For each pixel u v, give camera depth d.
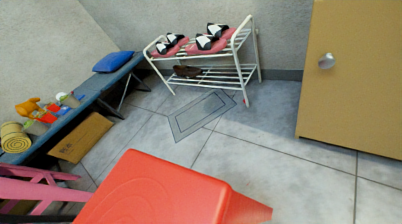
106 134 1.212
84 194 0.757
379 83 0.294
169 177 0.240
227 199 0.195
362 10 0.228
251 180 0.574
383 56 0.258
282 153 0.596
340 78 0.323
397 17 0.216
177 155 0.792
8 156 0.869
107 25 1.356
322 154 0.542
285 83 0.838
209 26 0.714
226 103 0.912
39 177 0.815
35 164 1.266
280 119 0.700
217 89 1.041
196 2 0.757
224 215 0.188
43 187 0.644
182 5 0.811
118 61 1.171
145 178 0.256
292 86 0.804
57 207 0.876
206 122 0.870
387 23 0.226
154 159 0.279
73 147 1.063
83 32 1.353
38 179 0.812
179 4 0.815
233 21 0.738
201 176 0.222
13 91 1.103
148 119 1.124
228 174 0.623
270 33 0.694
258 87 0.900
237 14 0.702
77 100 0.986
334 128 0.444
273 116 0.726
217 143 0.746
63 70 1.296
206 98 1.021
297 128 0.532
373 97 0.320
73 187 0.938
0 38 1.017
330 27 0.264
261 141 0.664
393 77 0.275
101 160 1.011
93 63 1.456
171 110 1.087
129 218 0.219
